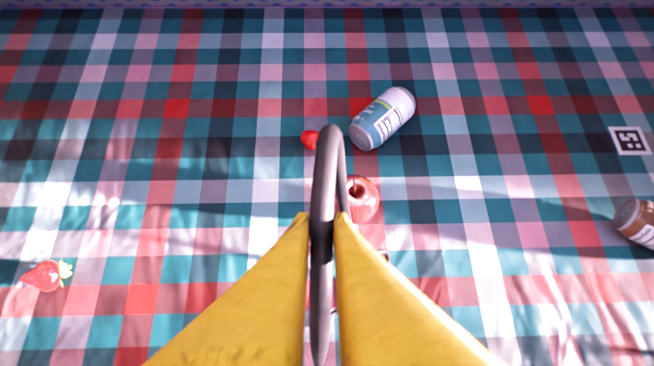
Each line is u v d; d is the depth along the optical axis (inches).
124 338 22.04
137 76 30.71
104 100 29.58
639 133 29.19
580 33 33.91
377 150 28.05
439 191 26.66
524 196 26.62
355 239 3.97
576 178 27.34
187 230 25.02
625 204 25.43
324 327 5.21
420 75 31.36
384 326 2.41
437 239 25.09
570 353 22.16
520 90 30.86
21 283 23.30
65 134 28.13
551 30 34.00
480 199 26.45
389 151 28.04
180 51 32.01
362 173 27.17
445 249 24.80
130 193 26.12
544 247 24.99
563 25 34.32
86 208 25.57
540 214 26.03
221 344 2.22
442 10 34.88
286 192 26.39
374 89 30.60
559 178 27.31
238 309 2.61
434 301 23.31
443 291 23.59
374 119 26.12
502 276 24.08
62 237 24.64
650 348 22.36
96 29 32.94
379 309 2.61
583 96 30.71
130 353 21.69
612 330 22.77
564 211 26.17
